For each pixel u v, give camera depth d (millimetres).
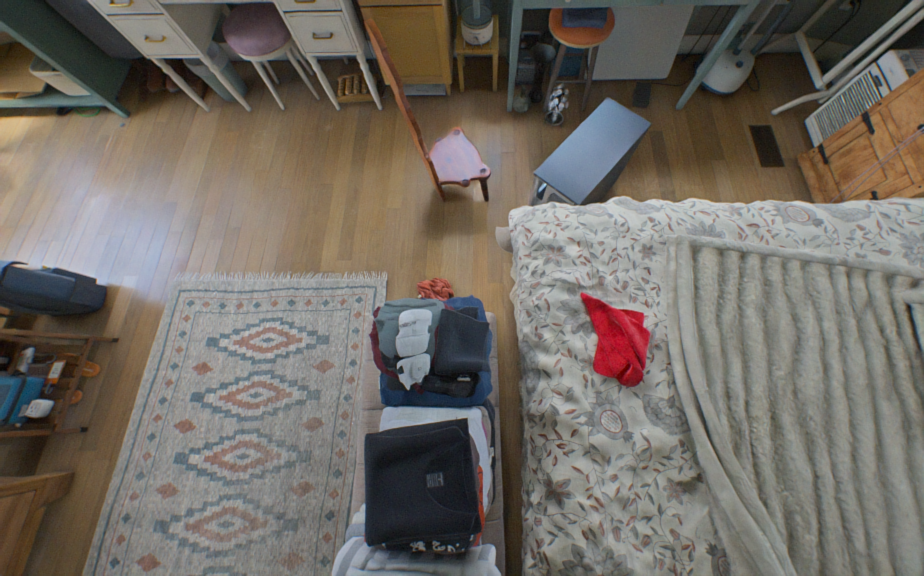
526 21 2080
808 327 944
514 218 1266
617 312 968
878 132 1553
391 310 930
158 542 1431
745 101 2120
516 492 1466
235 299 1767
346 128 2118
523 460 1402
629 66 2123
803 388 897
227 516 1455
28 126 2178
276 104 2193
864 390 891
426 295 1715
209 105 2202
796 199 1892
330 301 1754
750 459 846
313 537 1424
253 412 1588
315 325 1715
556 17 1697
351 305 1745
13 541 1326
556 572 835
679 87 2167
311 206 1944
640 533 832
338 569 763
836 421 870
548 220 1134
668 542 818
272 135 2113
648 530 834
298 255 1847
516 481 1479
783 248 1016
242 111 2180
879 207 1095
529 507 964
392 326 889
